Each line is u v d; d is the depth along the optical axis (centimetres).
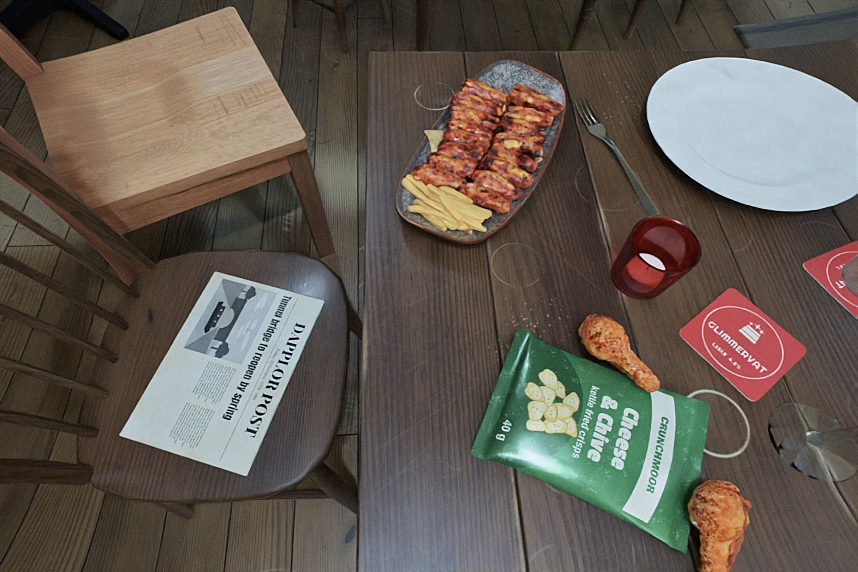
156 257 136.3
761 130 63.2
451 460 43.0
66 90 104.6
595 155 61.2
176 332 77.9
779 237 55.9
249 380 73.8
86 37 180.1
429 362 47.3
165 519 105.0
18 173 61.4
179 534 103.7
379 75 67.2
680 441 43.1
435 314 49.8
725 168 59.9
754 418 45.7
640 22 195.5
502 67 64.9
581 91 66.8
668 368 47.8
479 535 40.3
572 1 201.1
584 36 190.1
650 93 63.7
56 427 63.8
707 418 44.5
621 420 43.1
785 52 71.8
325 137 160.3
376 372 46.7
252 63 108.1
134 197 92.0
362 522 40.5
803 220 57.2
